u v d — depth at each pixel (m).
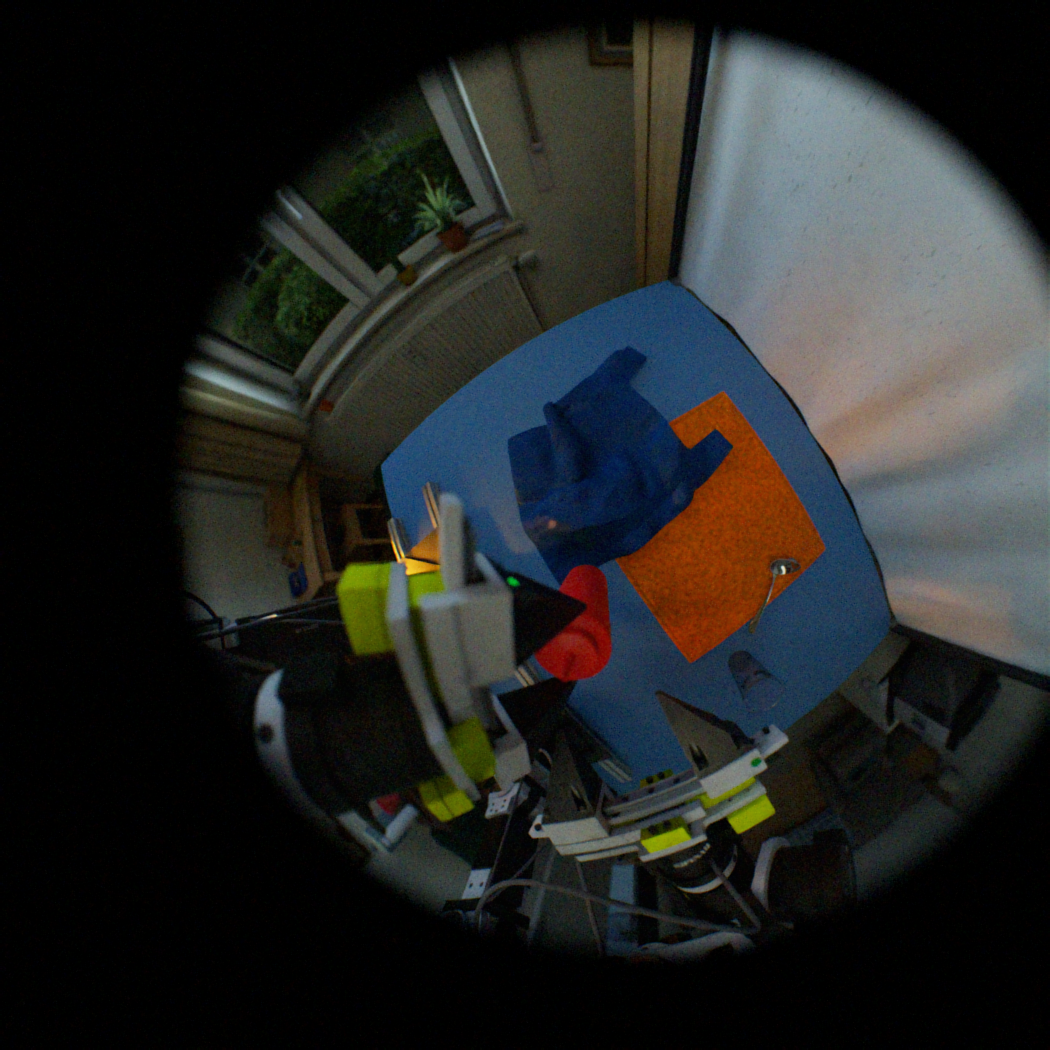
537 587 0.102
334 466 0.761
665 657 0.378
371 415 0.728
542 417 0.433
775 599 0.391
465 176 0.285
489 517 0.408
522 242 0.622
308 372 0.393
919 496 0.247
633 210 0.686
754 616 0.379
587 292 1.072
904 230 0.079
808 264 0.215
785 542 0.401
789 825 0.796
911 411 0.211
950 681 0.269
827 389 0.342
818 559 0.400
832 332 0.266
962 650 0.166
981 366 0.089
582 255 0.830
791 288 0.270
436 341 0.721
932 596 0.253
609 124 0.265
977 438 0.125
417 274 0.493
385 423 0.829
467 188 0.338
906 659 0.529
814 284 0.232
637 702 0.363
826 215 0.137
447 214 0.346
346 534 0.749
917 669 0.415
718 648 0.379
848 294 0.200
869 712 0.636
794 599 0.390
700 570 0.395
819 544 0.401
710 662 0.376
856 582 0.392
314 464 0.627
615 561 0.400
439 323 0.665
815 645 0.376
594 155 0.377
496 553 0.399
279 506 0.398
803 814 0.820
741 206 0.217
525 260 0.659
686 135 0.135
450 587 0.060
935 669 0.345
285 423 0.336
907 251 0.094
